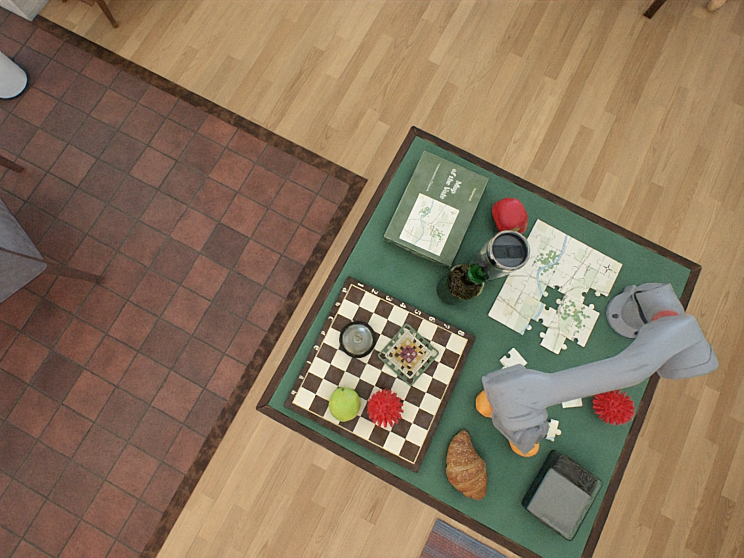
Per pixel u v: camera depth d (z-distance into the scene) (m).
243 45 1.814
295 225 1.669
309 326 0.881
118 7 1.837
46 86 1.761
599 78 1.817
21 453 1.494
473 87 1.798
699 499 1.508
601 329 0.892
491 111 1.778
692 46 1.856
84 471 1.487
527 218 0.873
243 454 1.507
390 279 0.904
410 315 0.876
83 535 1.449
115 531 1.453
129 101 1.755
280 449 1.513
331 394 0.808
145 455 1.500
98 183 1.686
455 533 1.468
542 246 0.920
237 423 1.526
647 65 1.834
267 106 1.763
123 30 1.817
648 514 1.496
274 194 1.691
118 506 1.468
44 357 1.557
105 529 1.454
